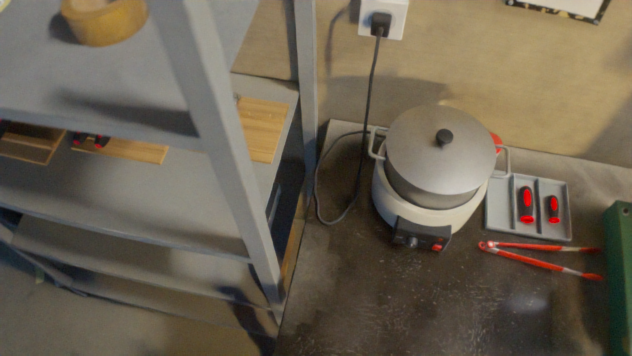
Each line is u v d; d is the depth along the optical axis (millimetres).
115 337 1588
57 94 505
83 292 1643
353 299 871
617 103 867
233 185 545
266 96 996
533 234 921
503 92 923
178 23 327
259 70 1019
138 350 1565
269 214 1170
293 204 1263
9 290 1668
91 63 531
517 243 930
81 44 551
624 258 832
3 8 609
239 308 1510
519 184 1003
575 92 875
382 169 885
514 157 1045
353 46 899
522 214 946
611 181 1008
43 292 1671
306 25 826
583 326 830
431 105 876
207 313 1502
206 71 369
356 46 898
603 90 849
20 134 938
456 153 803
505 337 828
